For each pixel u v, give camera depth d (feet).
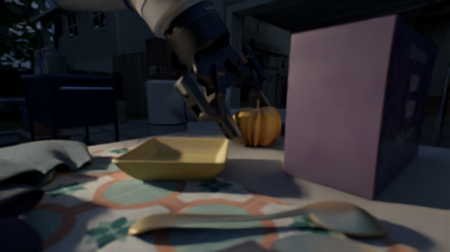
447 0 15.449
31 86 6.726
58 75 5.761
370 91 0.517
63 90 5.901
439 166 0.799
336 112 0.571
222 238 0.392
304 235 0.357
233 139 1.007
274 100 21.726
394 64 0.507
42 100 6.187
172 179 0.614
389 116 0.538
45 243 0.386
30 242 0.337
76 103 6.137
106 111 6.702
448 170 0.765
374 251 0.308
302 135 0.640
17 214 0.448
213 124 6.545
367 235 0.388
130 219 0.447
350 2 13.277
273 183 0.627
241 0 13.263
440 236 0.430
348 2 13.277
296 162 0.662
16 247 0.323
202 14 0.912
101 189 0.573
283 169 0.736
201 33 0.910
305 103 0.624
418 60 0.673
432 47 0.778
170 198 0.529
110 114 6.792
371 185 0.536
